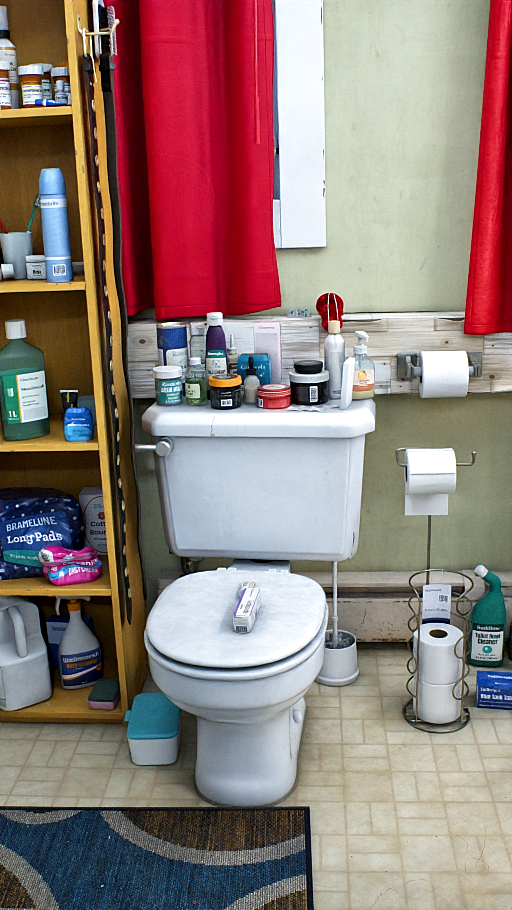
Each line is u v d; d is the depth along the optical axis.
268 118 2.050
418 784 1.886
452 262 2.194
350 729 2.091
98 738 2.087
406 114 2.103
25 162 2.035
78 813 1.814
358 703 2.196
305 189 2.148
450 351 2.083
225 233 2.146
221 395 1.990
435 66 2.068
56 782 1.931
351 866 1.661
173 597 1.841
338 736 2.065
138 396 2.239
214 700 1.626
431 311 2.230
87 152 1.795
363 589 2.411
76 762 1.999
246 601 1.728
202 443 2.001
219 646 1.636
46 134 2.015
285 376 2.201
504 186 2.042
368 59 2.073
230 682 1.612
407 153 2.128
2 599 2.130
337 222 2.185
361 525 2.406
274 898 1.576
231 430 1.961
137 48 2.057
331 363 2.041
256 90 1.982
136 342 2.200
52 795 1.888
